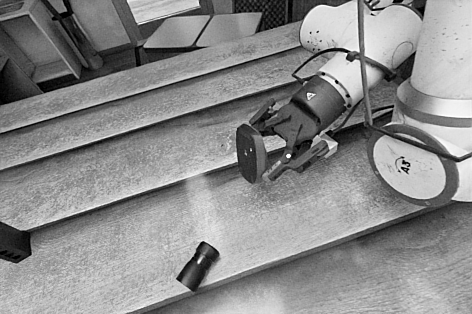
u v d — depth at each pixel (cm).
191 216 47.8
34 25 225.6
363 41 26.0
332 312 35.1
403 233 40.4
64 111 76.9
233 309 37.1
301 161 35.1
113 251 45.6
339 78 34.3
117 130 67.4
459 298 34.0
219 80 75.5
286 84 69.5
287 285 38.0
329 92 34.7
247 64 78.9
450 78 23.1
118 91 79.7
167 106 71.0
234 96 69.5
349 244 40.5
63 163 62.3
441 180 27.1
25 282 44.3
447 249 38.0
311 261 39.7
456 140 25.1
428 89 25.3
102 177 57.4
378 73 34.5
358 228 41.9
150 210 50.0
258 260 41.0
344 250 40.0
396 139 30.0
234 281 39.5
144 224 48.2
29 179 60.4
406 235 40.1
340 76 34.3
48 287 43.2
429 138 26.1
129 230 47.8
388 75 34.9
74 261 45.5
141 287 40.9
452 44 21.7
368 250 39.5
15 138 71.7
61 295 42.0
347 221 42.9
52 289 42.8
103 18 238.7
